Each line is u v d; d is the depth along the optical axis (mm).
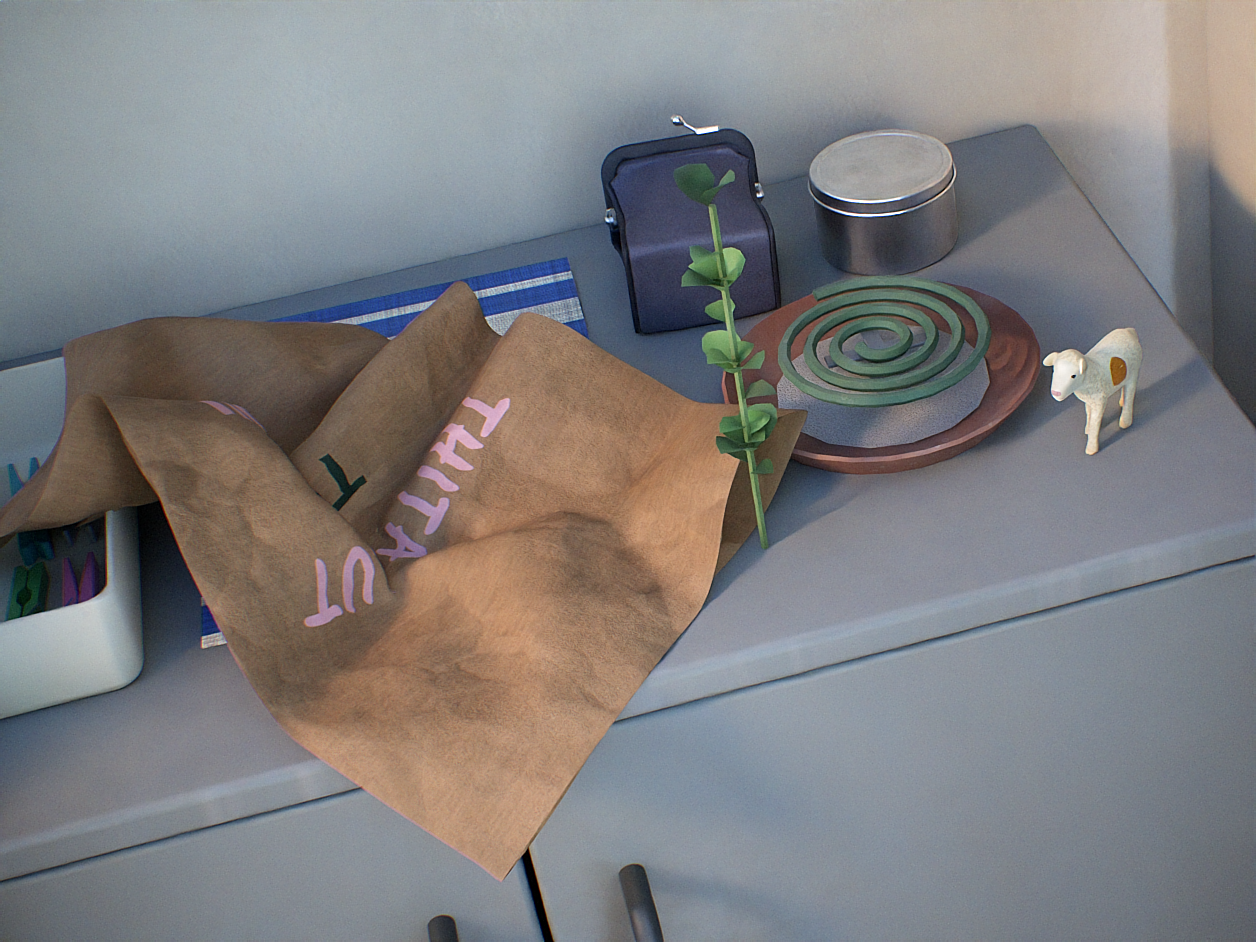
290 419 1113
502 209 1258
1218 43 1290
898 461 1046
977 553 1009
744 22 1232
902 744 1031
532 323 1095
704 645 982
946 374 1108
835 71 1261
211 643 1018
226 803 950
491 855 933
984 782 1056
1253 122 1268
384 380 1084
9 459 1146
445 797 938
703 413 1083
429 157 1231
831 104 1272
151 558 1075
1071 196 1235
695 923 1061
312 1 1168
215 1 1156
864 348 1087
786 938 1081
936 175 1179
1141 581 1006
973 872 1087
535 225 1268
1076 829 1088
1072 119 1314
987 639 1009
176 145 1192
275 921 998
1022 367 1096
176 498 967
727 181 917
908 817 1057
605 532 1039
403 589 1027
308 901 997
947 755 1042
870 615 985
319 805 970
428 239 1257
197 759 962
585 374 1087
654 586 1011
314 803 970
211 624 1028
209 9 1158
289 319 1224
